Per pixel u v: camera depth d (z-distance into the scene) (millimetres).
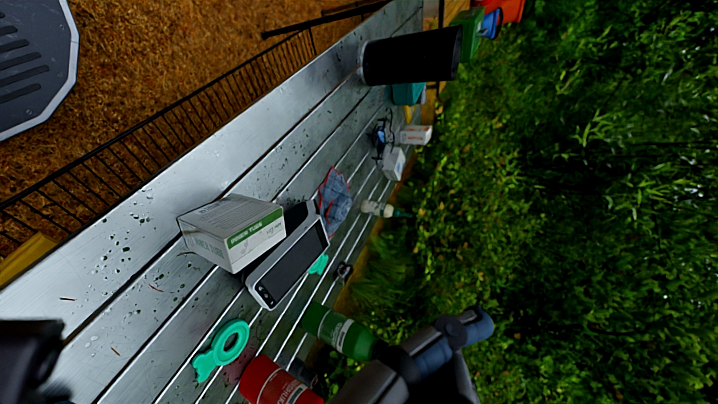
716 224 3957
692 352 2375
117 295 258
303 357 631
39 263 204
